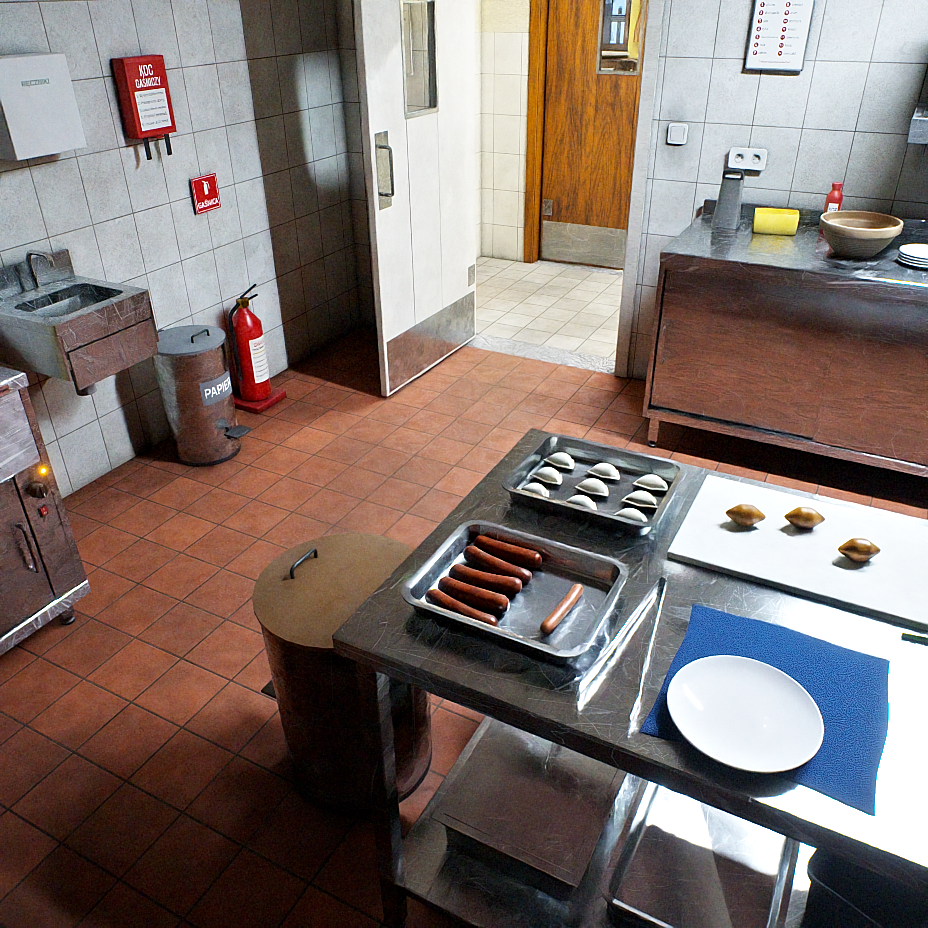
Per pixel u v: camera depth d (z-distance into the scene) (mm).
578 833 1634
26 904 1838
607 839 1739
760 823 1050
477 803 1697
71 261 3079
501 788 1728
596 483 1648
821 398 3123
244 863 1917
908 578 1393
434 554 1429
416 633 1314
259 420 3863
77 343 2708
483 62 5438
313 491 3317
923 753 1098
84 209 3076
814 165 3368
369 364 4412
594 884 1653
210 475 3436
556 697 1193
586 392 4077
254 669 2459
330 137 4251
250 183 3815
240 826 2001
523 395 4057
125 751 2202
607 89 5218
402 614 1354
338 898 1840
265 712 2313
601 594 1389
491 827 1649
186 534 3069
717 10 3279
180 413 3369
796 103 3296
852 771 1074
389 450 3599
